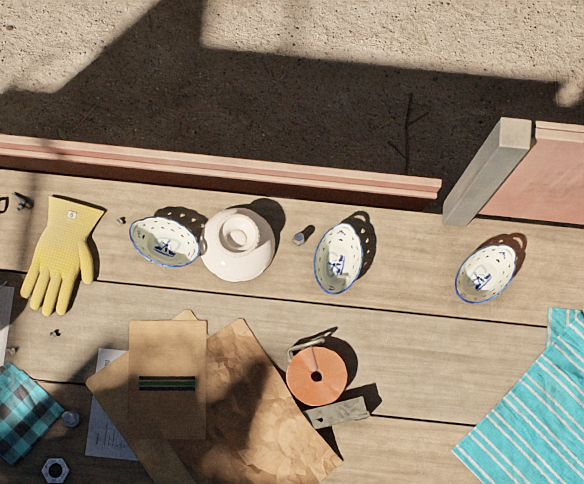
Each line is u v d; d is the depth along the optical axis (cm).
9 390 178.5
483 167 153.3
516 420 179.1
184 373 179.5
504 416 179.2
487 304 182.7
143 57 266.2
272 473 176.8
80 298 182.0
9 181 185.5
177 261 182.8
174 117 263.6
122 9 268.4
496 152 146.2
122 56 266.1
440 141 263.2
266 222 183.2
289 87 265.2
